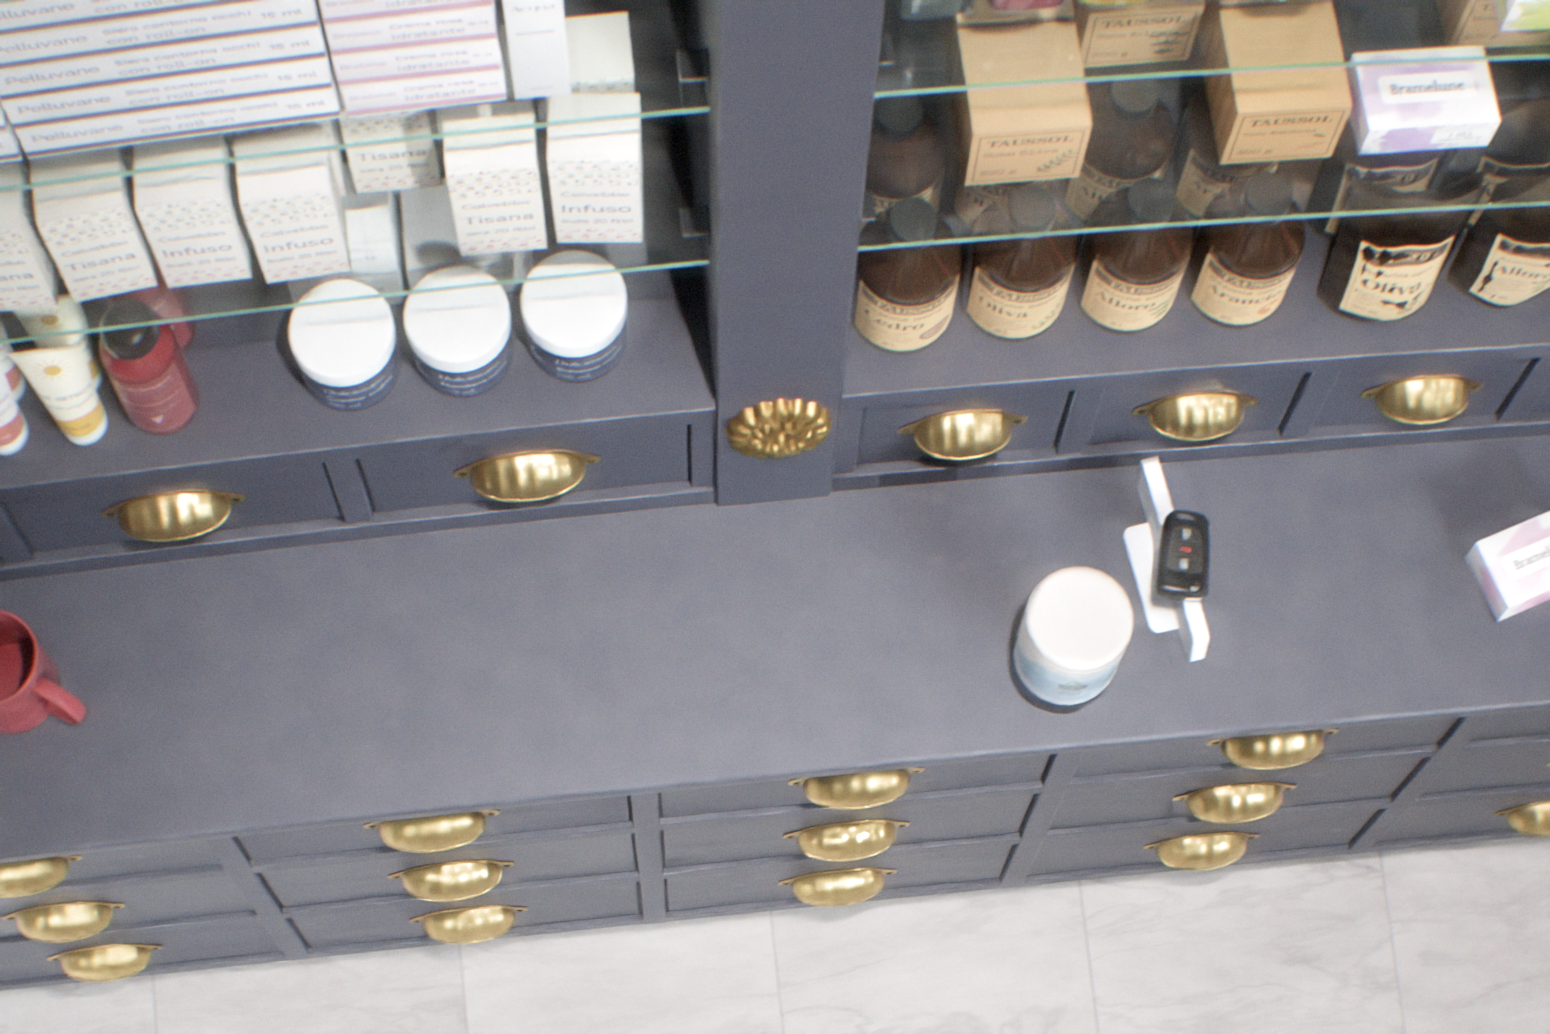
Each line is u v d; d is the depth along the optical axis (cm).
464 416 243.4
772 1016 337.9
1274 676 264.4
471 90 192.2
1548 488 267.5
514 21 183.5
